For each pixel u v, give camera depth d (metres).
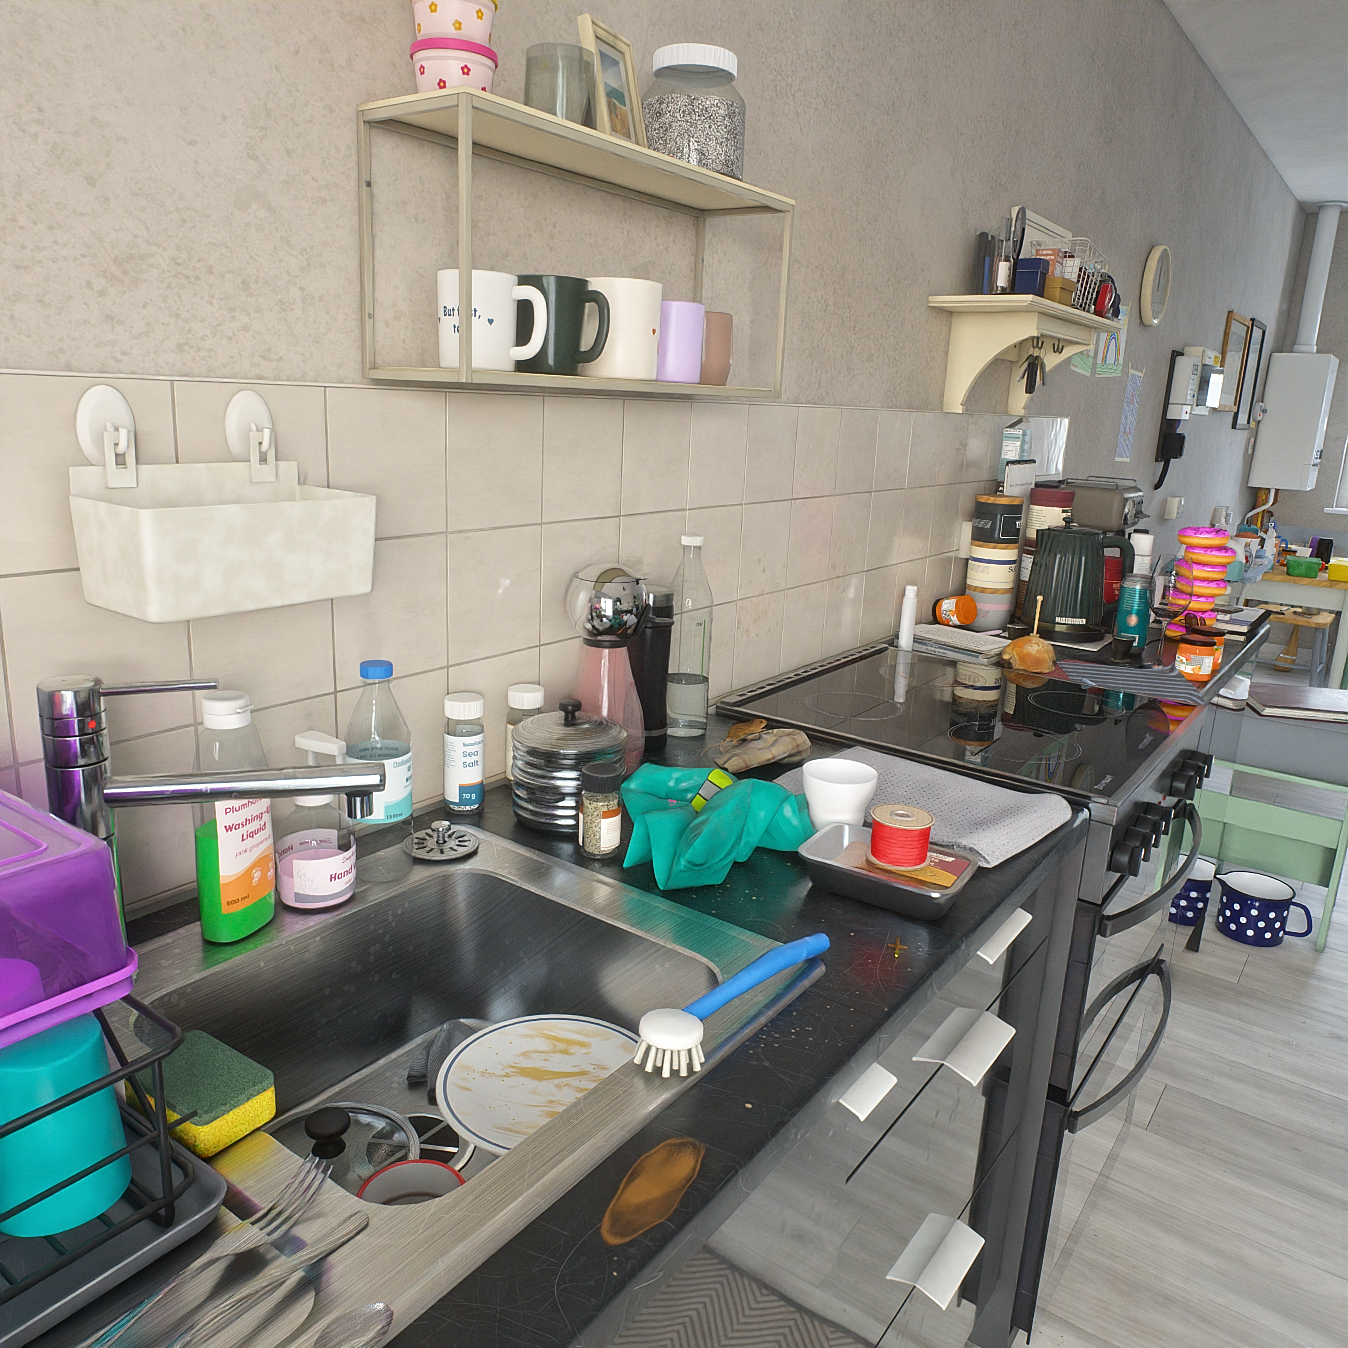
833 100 1.688
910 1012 0.912
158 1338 0.546
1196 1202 1.941
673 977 0.956
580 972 1.023
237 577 0.844
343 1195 0.640
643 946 0.973
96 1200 0.578
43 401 0.824
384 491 1.105
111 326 0.862
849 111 1.734
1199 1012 2.570
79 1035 0.576
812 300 1.748
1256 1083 2.301
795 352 1.735
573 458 1.333
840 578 2.001
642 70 1.316
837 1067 0.800
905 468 2.148
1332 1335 1.666
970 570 2.386
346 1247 0.602
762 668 1.822
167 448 0.910
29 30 0.776
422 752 1.216
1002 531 2.324
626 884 1.065
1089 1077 1.523
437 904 1.076
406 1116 0.960
